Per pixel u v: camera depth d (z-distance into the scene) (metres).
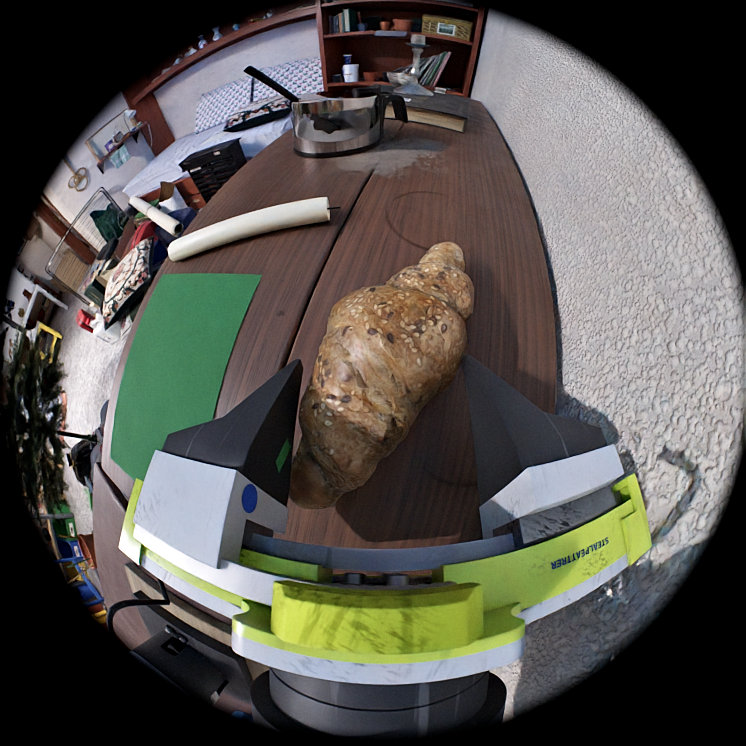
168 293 0.149
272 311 0.143
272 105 0.663
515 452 0.056
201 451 0.058
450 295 0.104
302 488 0.090
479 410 0.085
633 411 0.074
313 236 0.160
